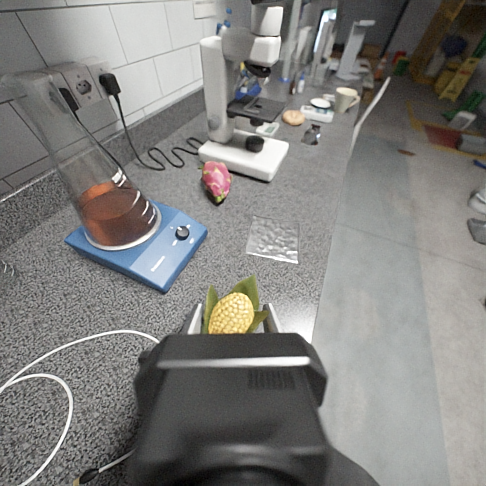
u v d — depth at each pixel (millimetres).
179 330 329
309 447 78
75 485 222
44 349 302
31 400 266
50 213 449
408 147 2661
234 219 484
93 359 298
